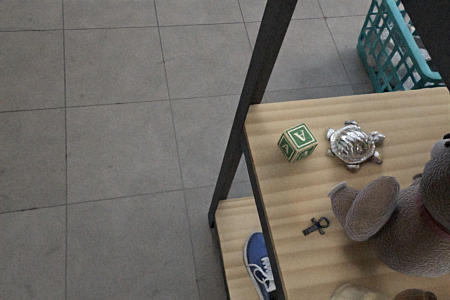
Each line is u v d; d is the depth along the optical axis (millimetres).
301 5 1576
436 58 238
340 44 1501
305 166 636
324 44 1492
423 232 468
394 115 703
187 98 1311
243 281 959
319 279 555
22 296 986
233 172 912
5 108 1219
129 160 1183
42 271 1016
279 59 1434
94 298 999
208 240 1097
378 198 481
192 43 1424
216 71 1377
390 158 661
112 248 1059
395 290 561
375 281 563
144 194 1138
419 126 698
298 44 1478
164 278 1038
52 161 1155
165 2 1502
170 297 1019
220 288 1042
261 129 660
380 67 1351
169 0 1509
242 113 657
